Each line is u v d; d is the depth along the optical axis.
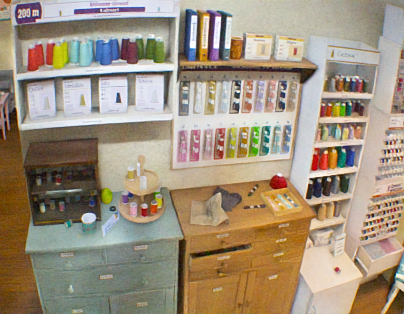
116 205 2.053
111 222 1.854
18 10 1.476
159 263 1.937
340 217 2.601
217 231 1.977
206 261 1.989
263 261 2.195
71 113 1.809
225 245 2.012
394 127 2.269
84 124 1.791
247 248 2.127
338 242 2.540
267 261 2.206
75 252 1.758
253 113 2.236
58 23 1.714
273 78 2.188
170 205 2.103
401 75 2.136
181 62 1.820
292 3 2.062
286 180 2.391
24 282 2.621
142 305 2.023
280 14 2.068
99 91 1.821
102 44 1.700
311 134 2.234
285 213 2.143
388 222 2.639
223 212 2.016
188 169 2.270
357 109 2.334
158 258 1.923
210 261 1.997
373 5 2.228
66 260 1.759
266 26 2.072
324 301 2.344
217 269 2.104
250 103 2.150
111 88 1.831
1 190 3.622
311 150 2.244
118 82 1.829
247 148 2.316
